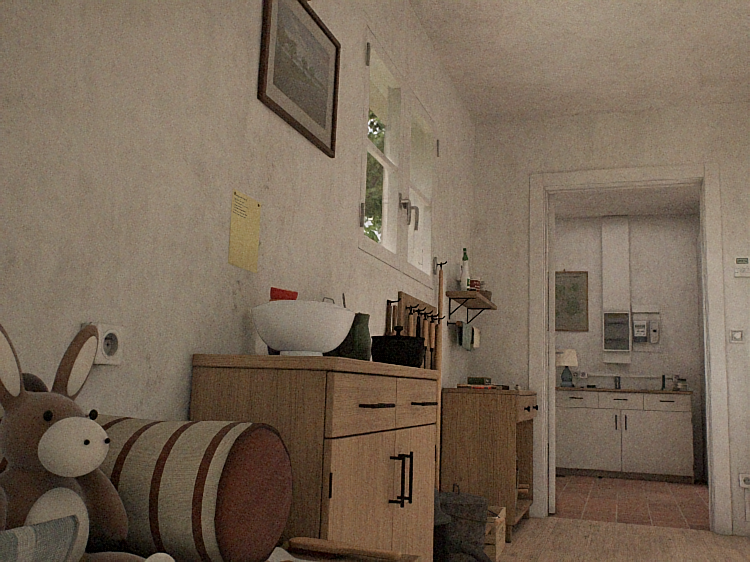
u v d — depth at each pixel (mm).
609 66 3954
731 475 4082
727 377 4162
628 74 4044
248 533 751
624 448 6586
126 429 809
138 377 1443
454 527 2940
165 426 802
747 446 4079
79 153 1294
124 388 1402
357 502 1609
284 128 2090
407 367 1974
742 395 4124
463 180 4482
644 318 7018
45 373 1210
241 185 1847
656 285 7045
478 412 3746
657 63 3898
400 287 3168
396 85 3204
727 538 3934
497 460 3681
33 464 652
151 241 1489
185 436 771
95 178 1332
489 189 4771
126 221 1414
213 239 1716
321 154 2347
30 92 1188
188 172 1621
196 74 1657
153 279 1494
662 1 3286
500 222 4715
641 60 3870
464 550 2412
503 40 3702
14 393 663
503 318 4617
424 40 3623
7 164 1141
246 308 1863
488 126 4837
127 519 714
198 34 1667
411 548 2012
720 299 4223
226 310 1768
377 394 1751
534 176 4677
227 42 1791
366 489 1667
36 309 1194
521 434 4420
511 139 4774
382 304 2926
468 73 4102
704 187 4350
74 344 730
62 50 1258
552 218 4783
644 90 4248
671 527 4207
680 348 6894
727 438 4105
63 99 1258
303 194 2209
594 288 7224
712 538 3919
